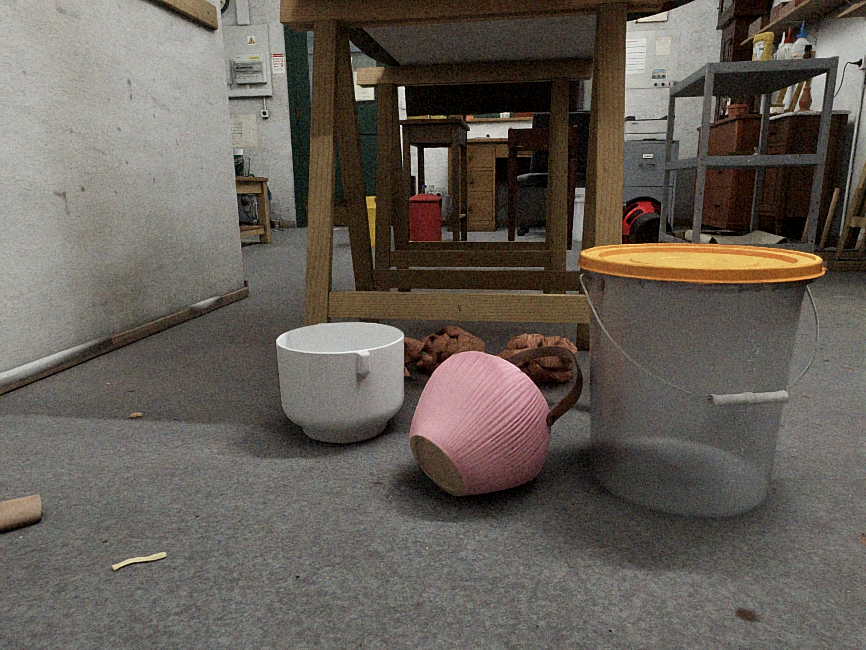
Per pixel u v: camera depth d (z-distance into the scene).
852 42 3.431
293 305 2.014
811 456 0.860
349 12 1.115
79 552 0.655
